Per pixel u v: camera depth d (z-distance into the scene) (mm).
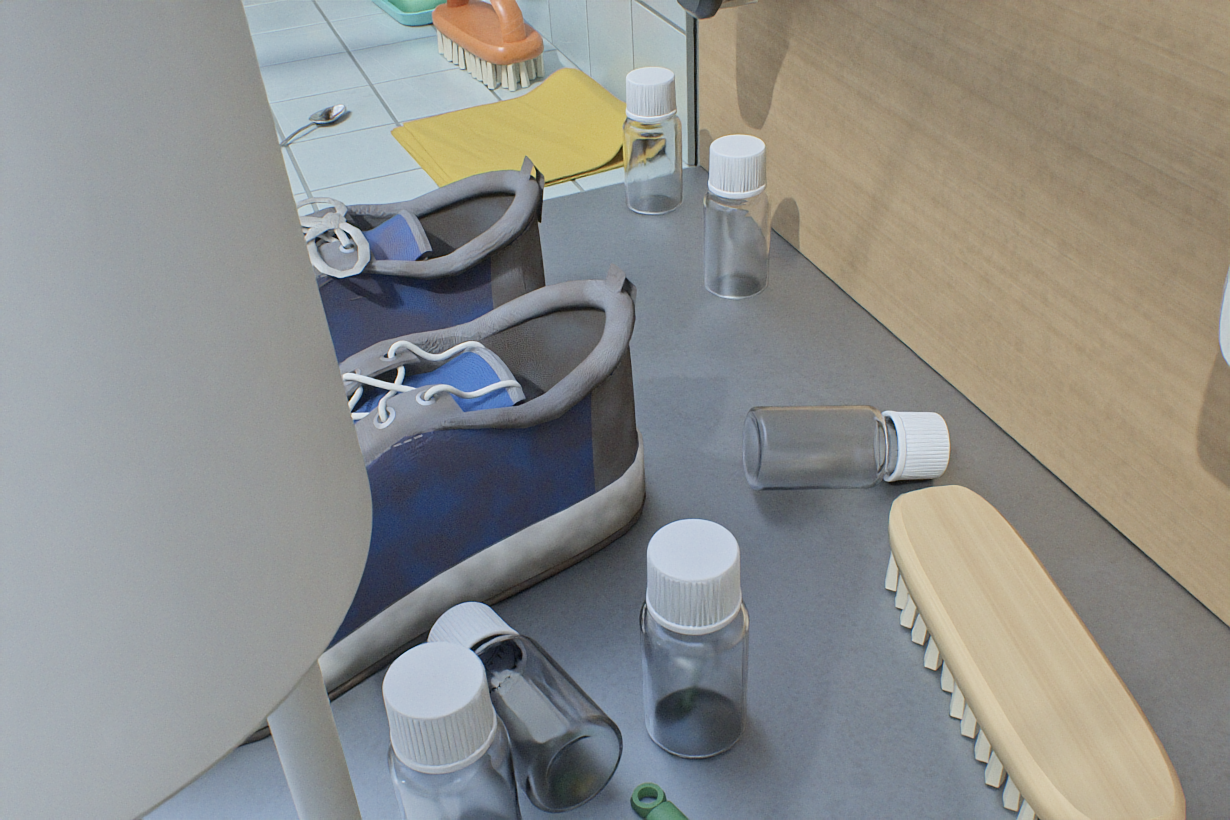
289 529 161
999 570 447
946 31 535
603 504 508
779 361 635
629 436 512
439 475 450
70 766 129
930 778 420
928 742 432
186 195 139
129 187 130
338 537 177
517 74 1028
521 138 926
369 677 470
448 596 480
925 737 434
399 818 417
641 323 672
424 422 442
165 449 137
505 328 512
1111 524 521
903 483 550
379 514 440
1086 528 519
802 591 497
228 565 148
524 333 519
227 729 149
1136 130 445
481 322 509
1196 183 425
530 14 1143
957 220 566
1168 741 428
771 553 516
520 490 478
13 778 124
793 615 486
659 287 703
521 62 1011
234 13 157
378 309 563
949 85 544
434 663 357
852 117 629
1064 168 487
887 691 452
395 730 351
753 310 678
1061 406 530
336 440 181
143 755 137
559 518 496
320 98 1028
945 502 479
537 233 598
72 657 128
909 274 618
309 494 167
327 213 577
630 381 504
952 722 439
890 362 629
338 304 553
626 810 415
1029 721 390
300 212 851
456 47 1065
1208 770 417
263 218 158
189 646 142
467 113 967
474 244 562
